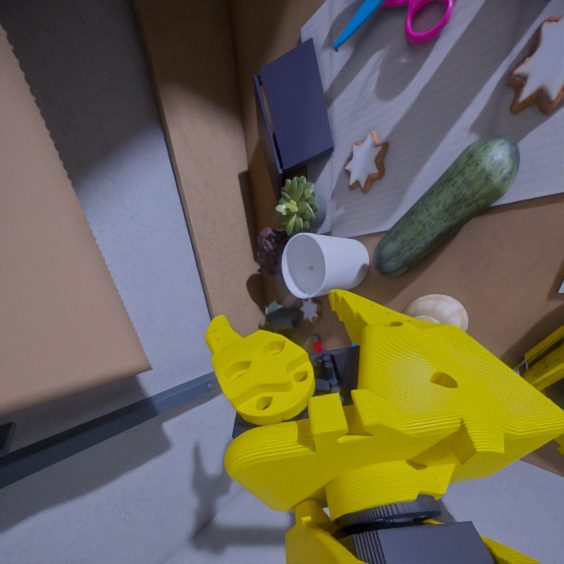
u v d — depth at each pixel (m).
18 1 0.204
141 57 0.273
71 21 0.228
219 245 0.386
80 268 0.098
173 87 0.283
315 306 0.389
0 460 0.246
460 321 0.245
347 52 0.231
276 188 0.333
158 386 0.397
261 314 0.506
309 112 0.262
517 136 0.177
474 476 0.051
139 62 0.273
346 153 0.268
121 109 0.272
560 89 0.152
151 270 0.341
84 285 0.101
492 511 0.596
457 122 0.196
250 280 0.457
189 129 0.308
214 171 0.347
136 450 0.398
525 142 0.175
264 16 0.277
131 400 0.369
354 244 0.279
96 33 0.242
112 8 0.246
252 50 0.304
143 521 0.447
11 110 0.075
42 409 0.290
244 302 0.460
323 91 0.260
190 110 0.303
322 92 0.255
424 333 0.052
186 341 0.415
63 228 0.091
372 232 0.282
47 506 0.321
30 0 0.208
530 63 0.156
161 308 0.366
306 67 0.250
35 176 0.082
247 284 0.454
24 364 0.095
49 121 0.234
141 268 0.331
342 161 0.275
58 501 0.330
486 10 0.165
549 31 0.147
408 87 0.210
